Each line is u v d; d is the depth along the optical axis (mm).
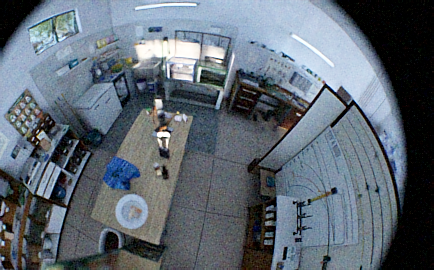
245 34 1606
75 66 1297
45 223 1050
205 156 2349
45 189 1109
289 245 963
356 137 488
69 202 1682
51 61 845
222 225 1802
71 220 1565
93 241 1486
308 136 1139
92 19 1012
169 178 1199
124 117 2712
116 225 952
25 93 647
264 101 2872
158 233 963
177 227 1757
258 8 982
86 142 2275
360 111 389
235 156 2398
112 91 2165
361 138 425
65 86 1406
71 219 1573
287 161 1677
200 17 1487
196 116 2829
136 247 1342
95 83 2151
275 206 1417
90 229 1568
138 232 949
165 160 1284
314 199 980
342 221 527
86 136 2262
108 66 2156
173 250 1591
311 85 1906
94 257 505
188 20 1575
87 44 1353
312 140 1158
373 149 285
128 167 1200
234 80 2689
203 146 2445
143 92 3227
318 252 669
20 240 551
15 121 624
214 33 1762
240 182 2153
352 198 481
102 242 1065
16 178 775
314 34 841
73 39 985
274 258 910
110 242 1122
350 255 285
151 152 1317
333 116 754
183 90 3290
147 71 2426
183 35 1912
